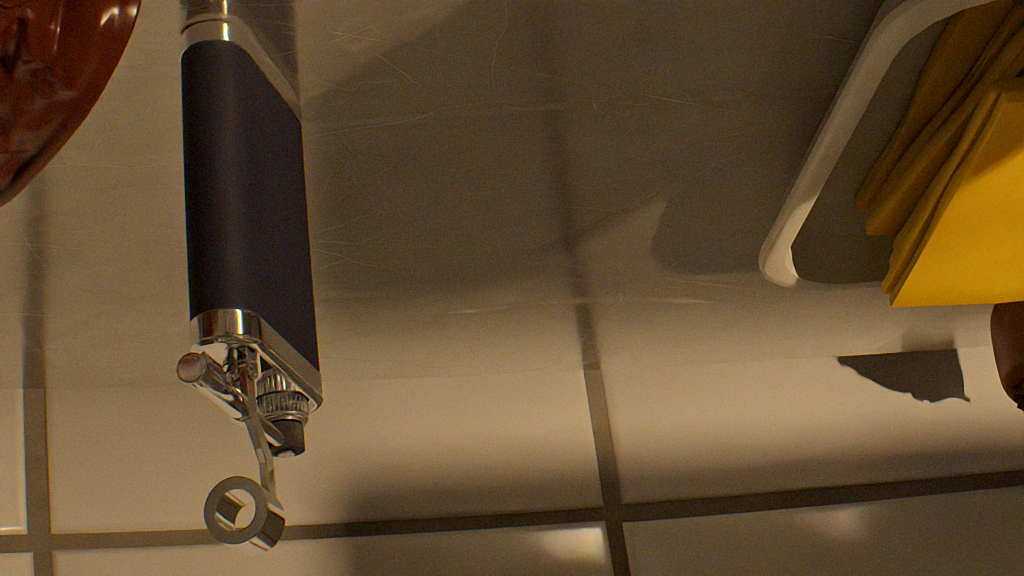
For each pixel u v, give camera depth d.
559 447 0.497
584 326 0.469
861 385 0.539
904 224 0.409
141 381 0.447
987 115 0.351
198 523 0.452
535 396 0.503
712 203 0.422
